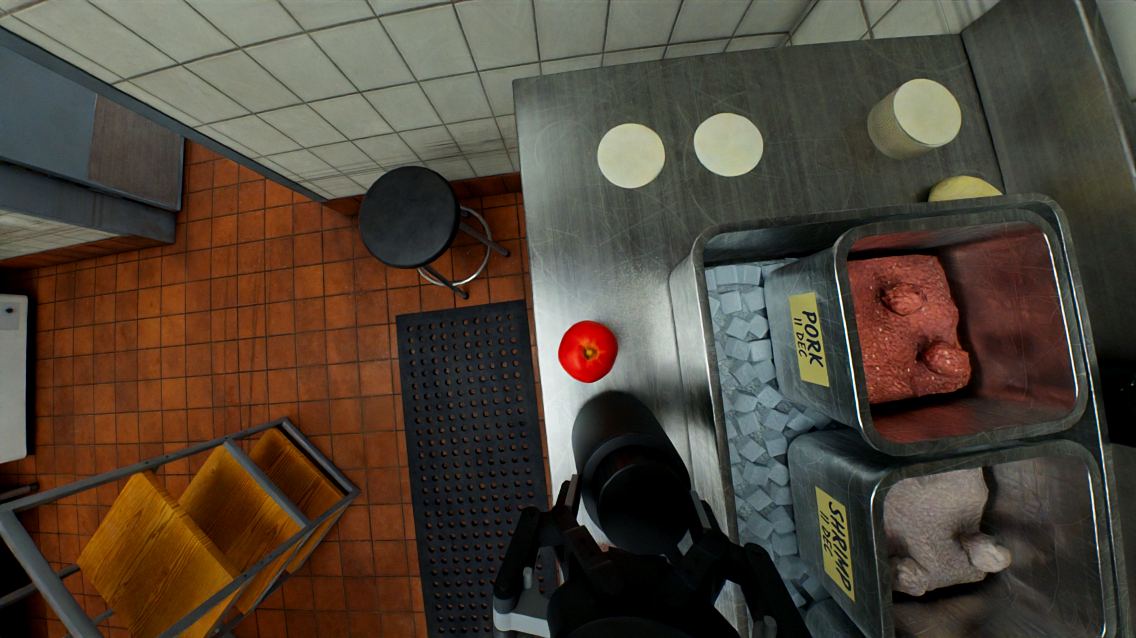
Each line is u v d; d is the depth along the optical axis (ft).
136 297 4.416
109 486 4.201
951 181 0.974
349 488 3.890
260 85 2.022
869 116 1.081
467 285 4.094
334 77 2.054
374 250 2.576
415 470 3.905
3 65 2.734
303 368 4.146
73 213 3.354
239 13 1.547
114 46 1.573
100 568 2.499
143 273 4.440
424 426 3.943
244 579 2.413
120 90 1.847
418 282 4.139
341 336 4.147
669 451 0.688
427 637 3.757
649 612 0.387
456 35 1.871
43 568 1.684
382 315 4.134
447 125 2.700
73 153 3.287
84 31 1.460
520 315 3.989
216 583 2.422
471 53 2.012
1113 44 0.778
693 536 0.583
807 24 1.886
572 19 1.849
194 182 4.505
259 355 4.203
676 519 0.597
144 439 4.221
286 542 2.870
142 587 2.459
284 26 1.660
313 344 4.164
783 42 2.110
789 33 2.043
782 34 2.064
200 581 2.432
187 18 1.517
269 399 4.142
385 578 3.850
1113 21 0.770
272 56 1.828
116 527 2.520
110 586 2.479
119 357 4.356
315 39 1.767
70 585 4.119
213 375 4.226
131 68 1.722
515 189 4.057
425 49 1.940
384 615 3.812
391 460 3.970
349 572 3.884
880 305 0.801
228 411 4.168
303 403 4.106
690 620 0.375
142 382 4.295
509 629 0.403
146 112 2.049
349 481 3.954
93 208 3.542
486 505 3.815
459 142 2.964
